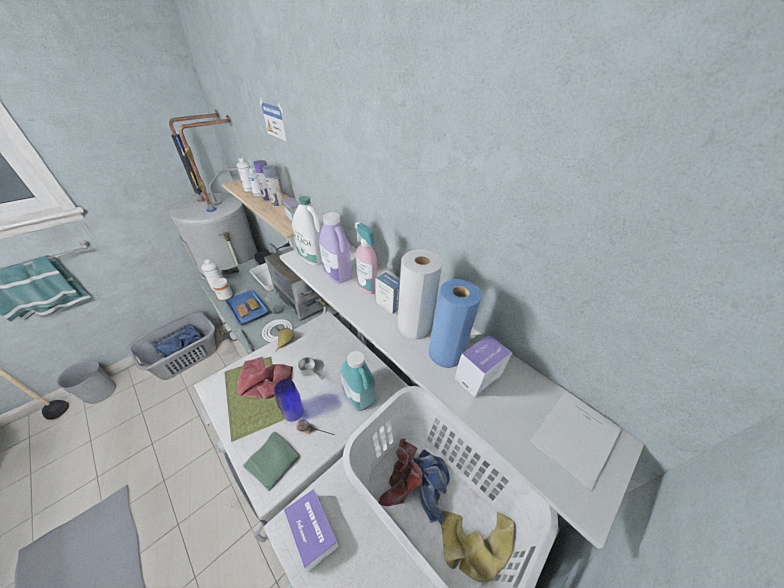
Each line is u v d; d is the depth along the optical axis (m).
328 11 0.899
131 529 1.723
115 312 2.274
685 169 0.491
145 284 2.319
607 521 0.630
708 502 0.544
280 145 1.505
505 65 0.617
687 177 0.494
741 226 0.473
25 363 2.055
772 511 0.420
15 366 2.027
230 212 2.027
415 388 1.085
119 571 1.591
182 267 2.442
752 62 0.401
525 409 0.814
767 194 0.440
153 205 2.102
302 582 0.889
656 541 0.603
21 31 1.415
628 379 0.715
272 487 1.068
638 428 0.750
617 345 0.699
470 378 0.815
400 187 1.002
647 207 0.548
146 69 1.752
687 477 0.651
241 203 2.138
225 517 1.786
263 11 1.132
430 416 1.105
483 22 0.612
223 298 1.888
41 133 1.607
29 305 1.856
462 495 1.066
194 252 2.104
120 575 1.580
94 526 1.731
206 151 2.156
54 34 1.480
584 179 0.602
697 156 0.475
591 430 0.772
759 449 0.518
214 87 1.807
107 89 1.688
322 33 0.957
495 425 0.778
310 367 1.451
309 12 0.959
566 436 0.758
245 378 1.335
